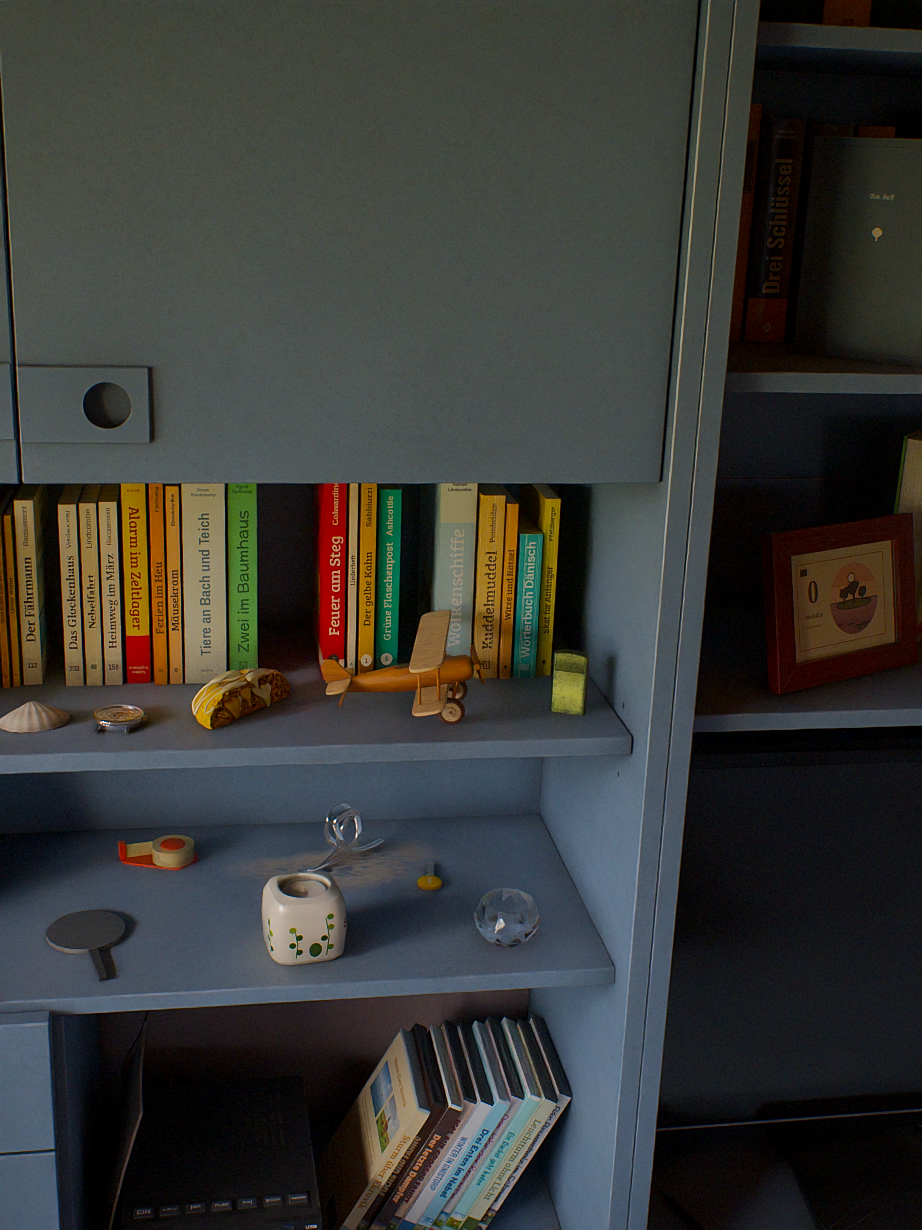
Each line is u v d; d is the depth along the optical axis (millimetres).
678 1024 1500
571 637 1429
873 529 1319
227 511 1262
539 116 1034
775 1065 1535
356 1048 1634
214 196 1015
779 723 1238
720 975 1490
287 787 1524
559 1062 1500
